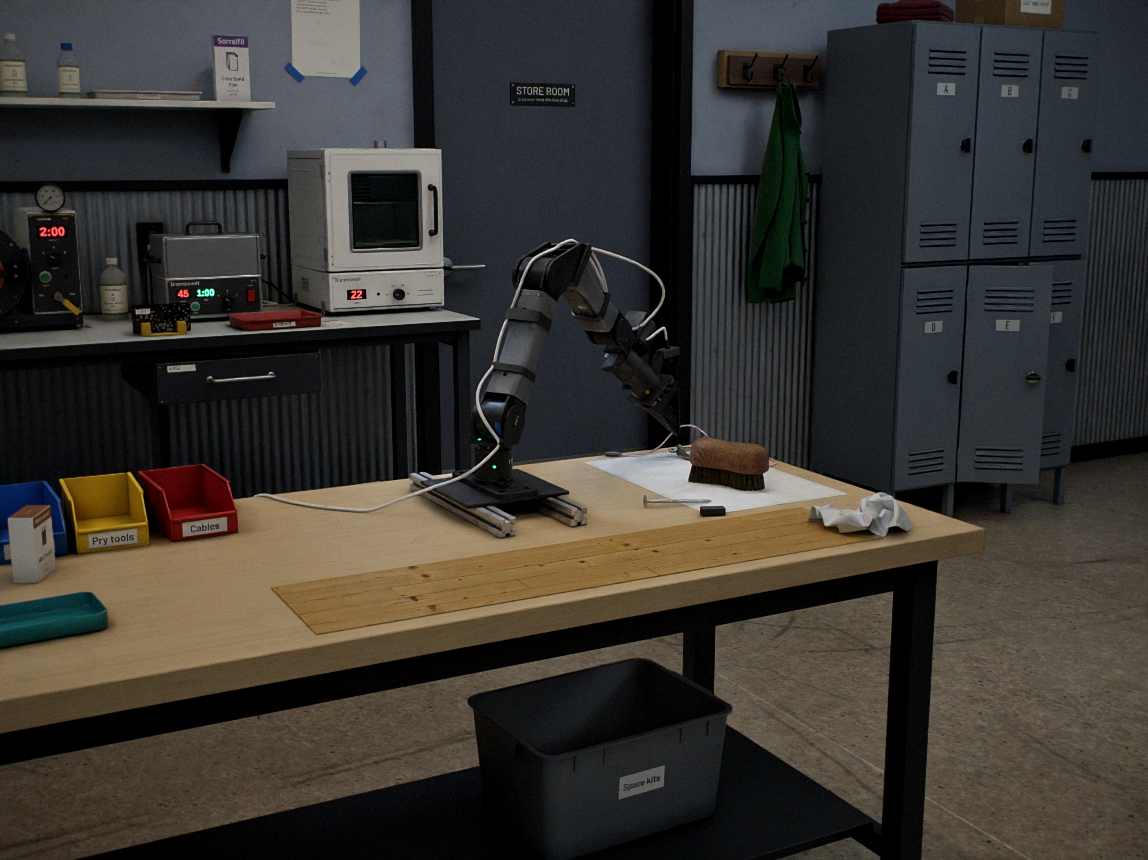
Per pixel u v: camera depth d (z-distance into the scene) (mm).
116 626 1697
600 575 1897
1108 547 4677
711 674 2783
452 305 4569
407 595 1811
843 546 2045
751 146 4903
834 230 4956
